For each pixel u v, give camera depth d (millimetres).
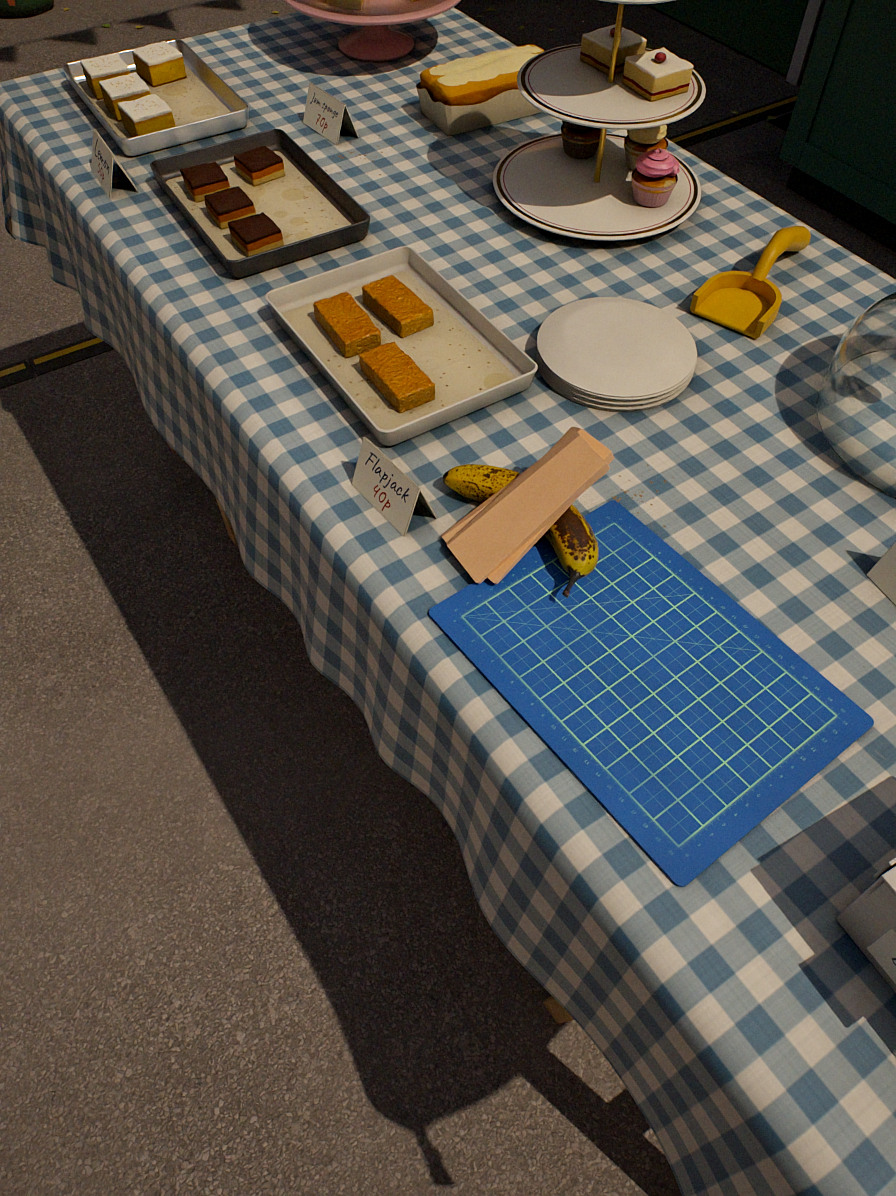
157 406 1138
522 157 1202
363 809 1444
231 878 1374
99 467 1903
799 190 2598
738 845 645
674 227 1136
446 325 1001
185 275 1061
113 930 1325
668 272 1076
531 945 743
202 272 1065
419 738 809
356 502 843
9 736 1516
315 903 1352
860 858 640
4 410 2008
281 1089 1202
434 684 733
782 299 1045
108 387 2059
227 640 1639
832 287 1061
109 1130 1171
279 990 1277
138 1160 1151
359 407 881
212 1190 1133
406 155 1239
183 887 1364
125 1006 1262
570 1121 1183
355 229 1086
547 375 943
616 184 1162
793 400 938
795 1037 568
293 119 1298
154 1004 1264
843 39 2250
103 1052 1226
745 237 1124
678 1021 591
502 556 768
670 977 594
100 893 1357
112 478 1884
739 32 3139
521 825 684
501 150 1250
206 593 1704
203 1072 1213
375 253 1093
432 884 1371
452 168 1219
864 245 2449
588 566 764
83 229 1161
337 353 969
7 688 1573
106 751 1501
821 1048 565
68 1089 1199
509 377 948
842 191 2428
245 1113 1184
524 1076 1214
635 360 921
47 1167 1145
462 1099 1197
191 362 978
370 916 1341
